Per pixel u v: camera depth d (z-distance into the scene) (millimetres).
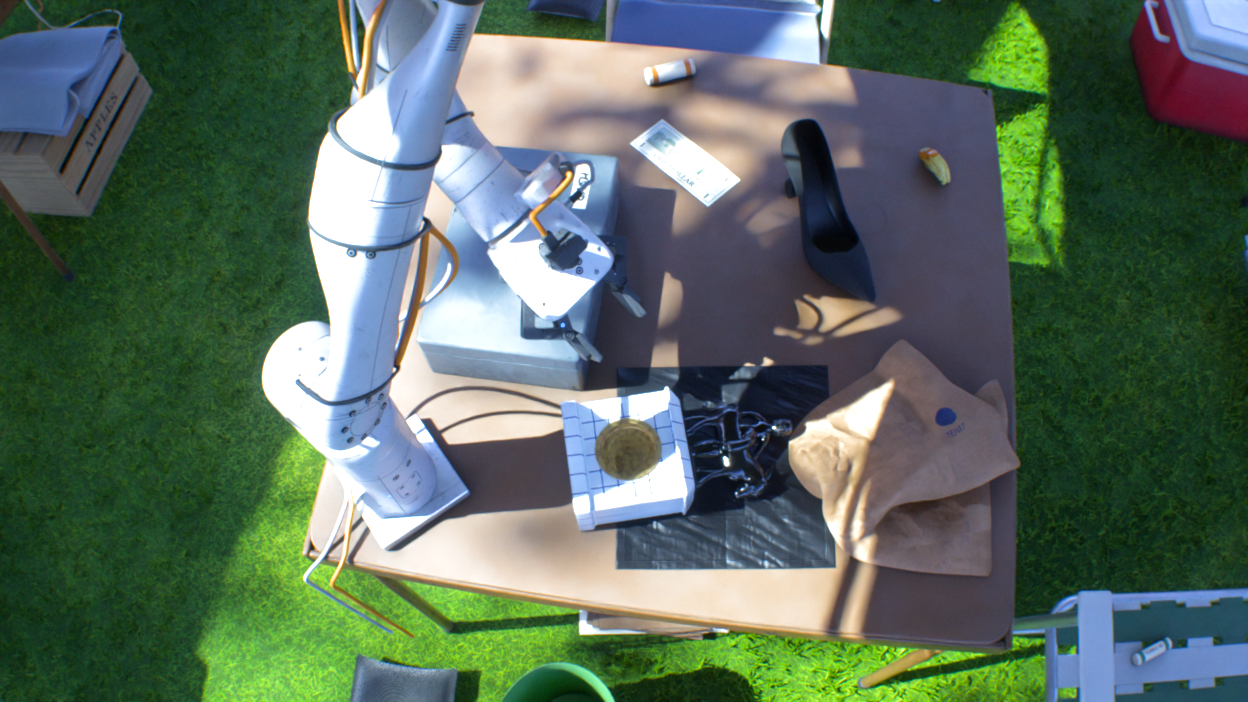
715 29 1759
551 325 1086
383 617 1257
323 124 2256
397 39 709
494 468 1104
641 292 1203
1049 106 2216
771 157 1292
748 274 1209
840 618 1008
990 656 1620
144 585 1738
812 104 1335
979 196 1253
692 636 1660
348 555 1061
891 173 1274
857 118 1321
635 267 1220
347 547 1053
